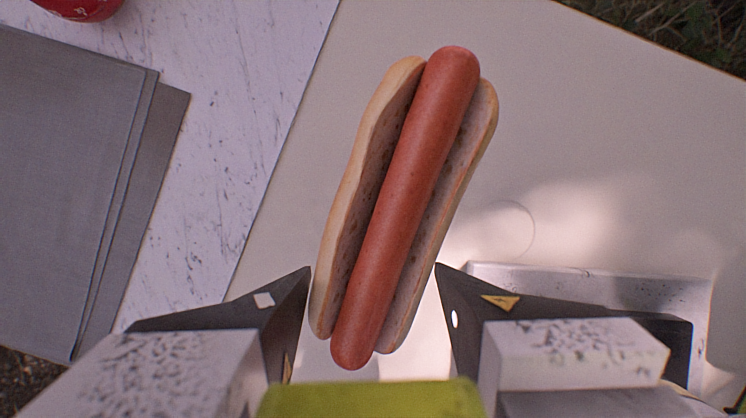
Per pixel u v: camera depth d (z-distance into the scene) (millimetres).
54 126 253
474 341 84
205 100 257
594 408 65
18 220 255
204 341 72
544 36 260
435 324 267
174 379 62
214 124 258
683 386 236
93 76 252
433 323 267
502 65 261
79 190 254
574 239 266
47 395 60
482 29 260
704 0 831
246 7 255
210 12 255
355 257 132
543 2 259
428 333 267
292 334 106
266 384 81
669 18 876
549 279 249
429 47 260
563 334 72
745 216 266
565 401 66
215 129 258
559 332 72
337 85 261
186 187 259
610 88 262
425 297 266
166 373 64
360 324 116
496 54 261
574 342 69
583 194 264
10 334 254
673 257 266
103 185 254
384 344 127
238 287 265
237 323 82
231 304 94
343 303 122
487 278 248
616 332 72
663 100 262
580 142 263
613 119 263
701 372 252
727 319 268
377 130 107
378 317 117
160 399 58
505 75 261
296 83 257
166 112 255
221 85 257
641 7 872
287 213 264
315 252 265
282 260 265
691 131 263
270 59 256
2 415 964
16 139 253
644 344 68
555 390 69
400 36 260
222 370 64
